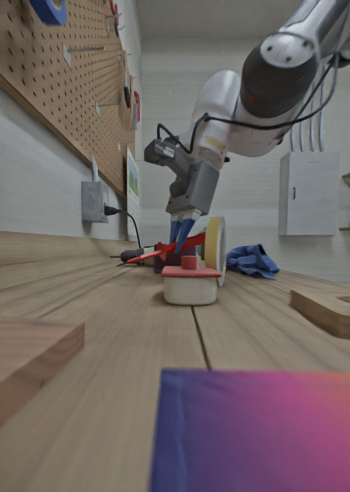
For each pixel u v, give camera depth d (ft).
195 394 0.301
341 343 0.470
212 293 0.745
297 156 4.722
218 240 0.942
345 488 0.186
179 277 0.730
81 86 1.728
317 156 4.713
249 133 1.140
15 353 0.304
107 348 0.436
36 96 1.176
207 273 0.721
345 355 0.418
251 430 0.244
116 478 0.195
